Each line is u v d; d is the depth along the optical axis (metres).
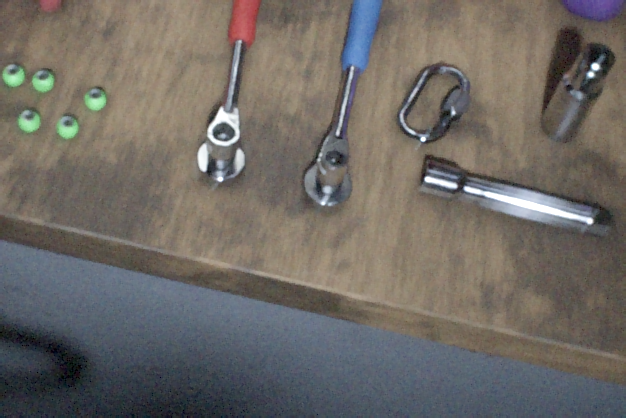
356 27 0.734
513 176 0.701
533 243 0.673
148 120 0.691
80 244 0.650
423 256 0.658
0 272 0.722
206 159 0.662
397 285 0.644
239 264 0.639
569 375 0.682
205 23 0.744
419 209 0.677
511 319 0.640
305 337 0.712
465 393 0.734
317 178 0.654
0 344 0.827
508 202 0.671
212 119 0.698
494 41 0.768
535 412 0.737
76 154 0.669
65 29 0.726
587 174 0.710
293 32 0.749
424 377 0.726
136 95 0.701
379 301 0.637
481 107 0.731
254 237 0.651
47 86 0.687
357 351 0.714
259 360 0.757
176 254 0.638
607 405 0.706
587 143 0.725
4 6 0.731
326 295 0.641
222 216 0.656
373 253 0.655
